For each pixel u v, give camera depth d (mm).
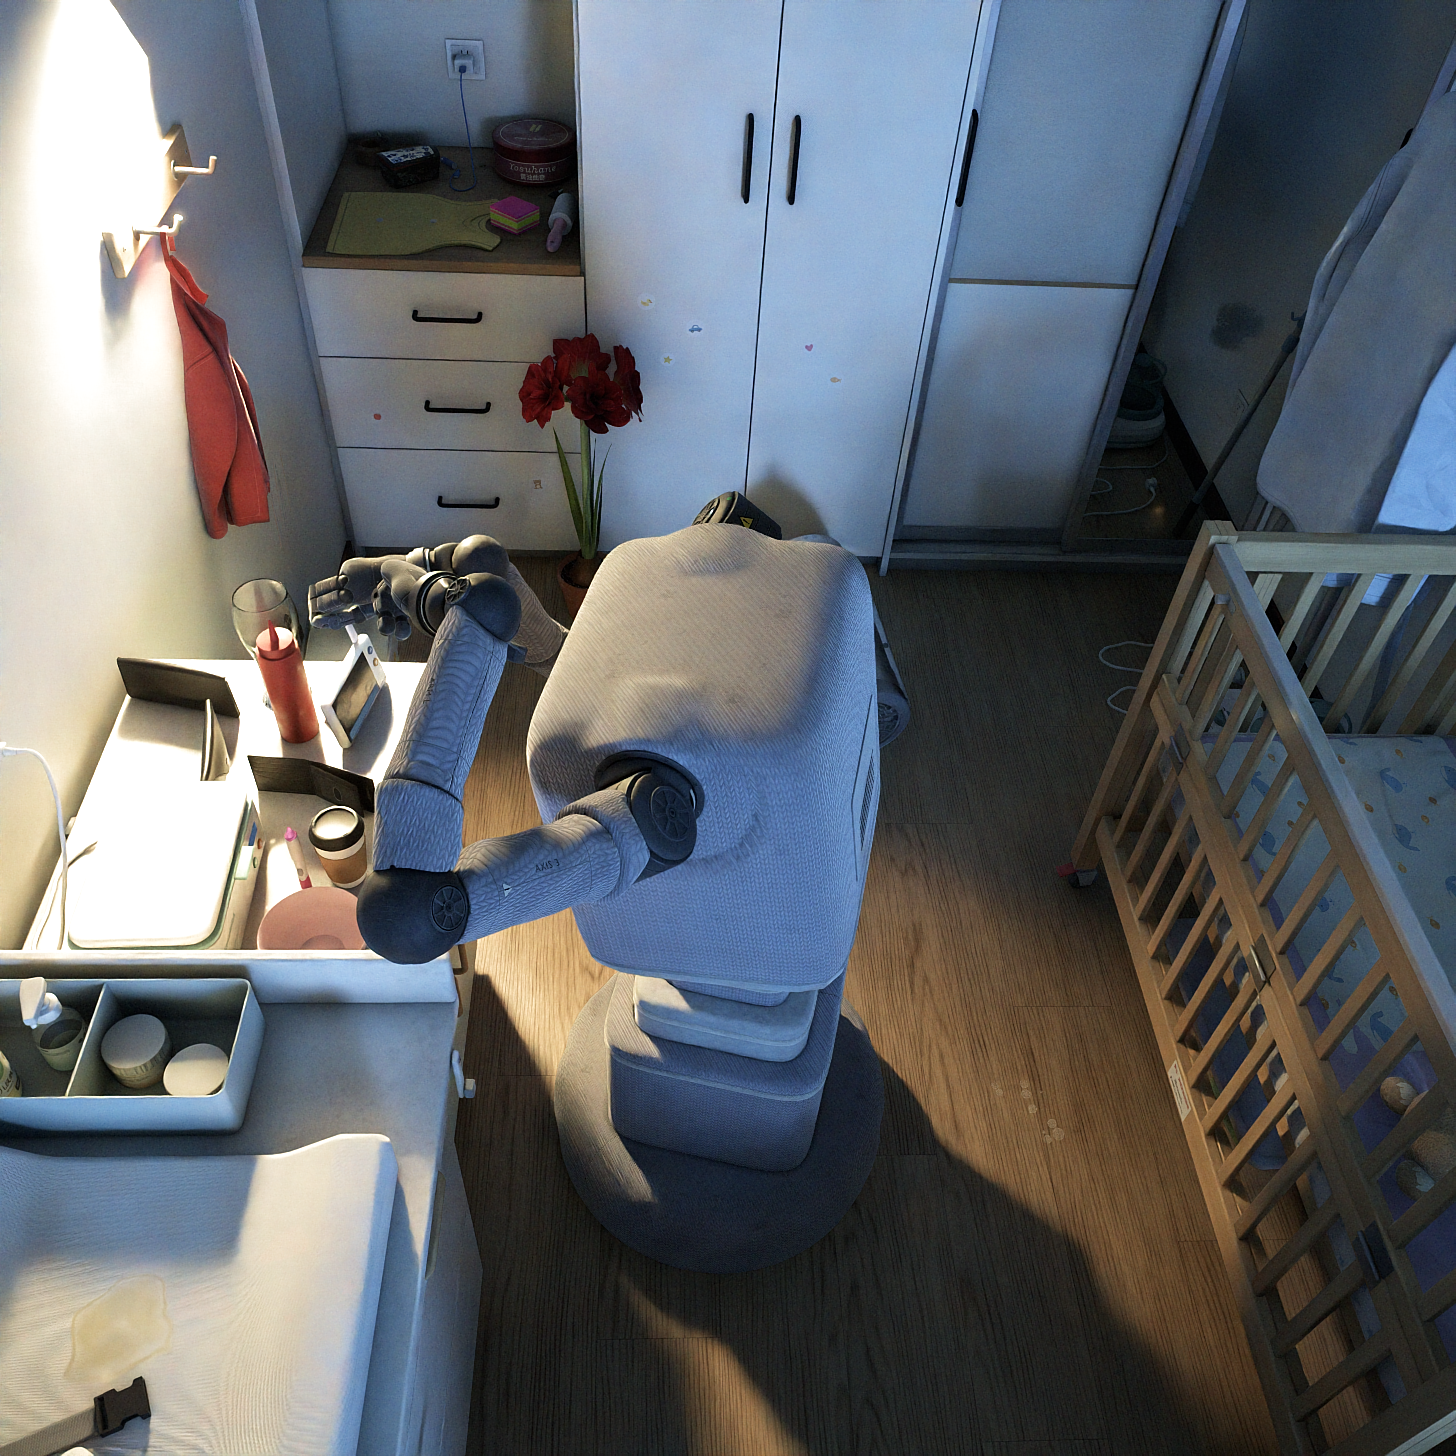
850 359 2903
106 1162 1243
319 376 2908
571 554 3149
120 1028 1319
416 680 1878
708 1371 1988
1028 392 3044
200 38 2156
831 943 1519
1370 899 1564
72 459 1694
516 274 2726
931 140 2554
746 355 2886
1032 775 2903
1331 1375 1650
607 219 2646
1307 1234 1713
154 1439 1080
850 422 3024
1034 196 2698
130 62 1868
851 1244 2138
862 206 2646
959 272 2815
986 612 3291
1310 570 2056
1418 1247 1653
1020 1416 1967
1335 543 2020
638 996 1840
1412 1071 1831
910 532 3329
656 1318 2038
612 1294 2060
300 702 1728
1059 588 3375
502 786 2793
